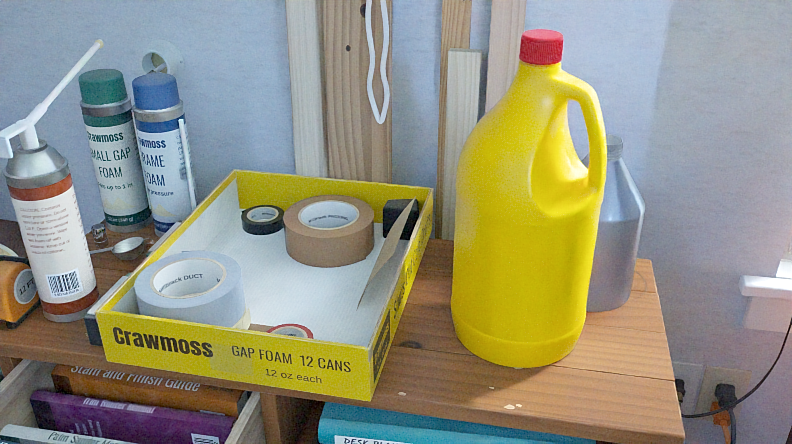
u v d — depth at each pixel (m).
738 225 1.063
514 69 0.983
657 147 1.033
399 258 0.987
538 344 0.772
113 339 0.790
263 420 0.838
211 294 0.790
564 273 0.738
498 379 0.781
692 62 0.969
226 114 1.146
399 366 0.800
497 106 0.727
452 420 0.790
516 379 0.781
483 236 0.733
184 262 0.852
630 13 0.956
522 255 0.722
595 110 0.691
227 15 1.068
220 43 1.091
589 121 0.693
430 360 0.808
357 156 1.045
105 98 0.968
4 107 1.224
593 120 0.692
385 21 0.933
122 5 1.094
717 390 1.185
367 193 1.053
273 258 0.989
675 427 0.718
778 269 1.106
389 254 0.855
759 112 0.982
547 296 0.745
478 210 0.724
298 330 0.820
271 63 1.090
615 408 0.742
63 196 0.811
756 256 1.080
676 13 0.945
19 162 0.781
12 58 1.176
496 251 0.731
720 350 1.168
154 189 1.005
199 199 1.232
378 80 0.990
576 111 1.032
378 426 0.784
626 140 1.037
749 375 1.172
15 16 1.139
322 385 0.755
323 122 1.057
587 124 0.696
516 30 0.960
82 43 1.138
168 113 0.956
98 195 1.271
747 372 1.170
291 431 0.889
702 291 1.125
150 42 1.110
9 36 1.158
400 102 1.078
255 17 1.061
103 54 1.139
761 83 0.964
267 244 1.021
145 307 0.784
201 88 1.133
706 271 1.108
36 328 0.862
